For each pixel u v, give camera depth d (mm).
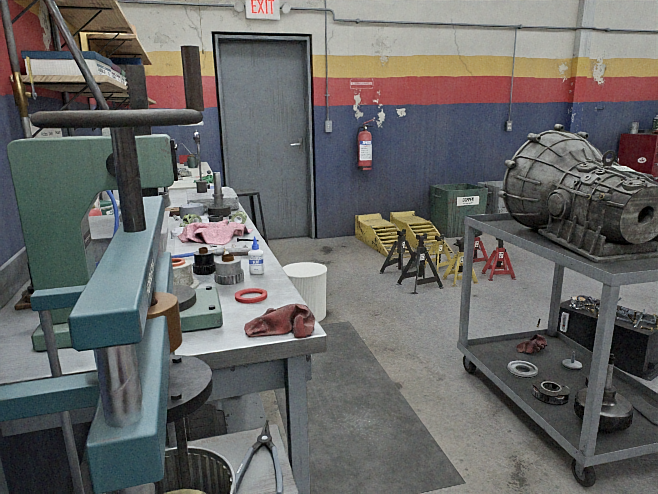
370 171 5256
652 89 6045
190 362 576
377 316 3255
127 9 4225
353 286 3824
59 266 930
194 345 945
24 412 375
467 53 5225
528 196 1992
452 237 5228
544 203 1950
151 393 353
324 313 3233
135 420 320
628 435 1823
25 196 882
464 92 5332
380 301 3511
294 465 1077
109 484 310
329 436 2045
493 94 5439
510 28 5292
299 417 1049
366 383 2440
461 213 5166
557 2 5372
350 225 5353
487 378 2479
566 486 1762
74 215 914
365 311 3340
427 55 5104
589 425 1636
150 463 314
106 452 304
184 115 433
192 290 1072
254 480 730
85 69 980
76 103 2298
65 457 1596
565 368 2300
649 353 2446
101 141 895
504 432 2063
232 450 797
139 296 314
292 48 4836
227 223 1878
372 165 5245
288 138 5055
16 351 935
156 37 4344
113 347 301
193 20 4393
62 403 381
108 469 307
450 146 5453
